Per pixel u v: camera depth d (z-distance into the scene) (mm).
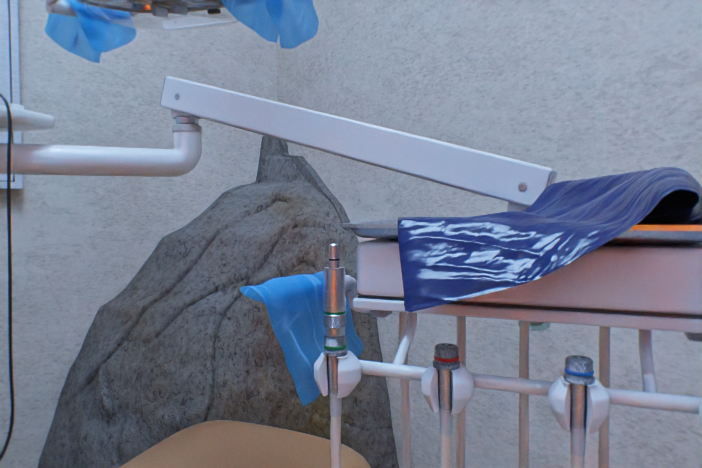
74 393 1618
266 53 2037
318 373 490
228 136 1956
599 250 448
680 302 425
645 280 434
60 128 1629
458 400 442
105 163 908
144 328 1603
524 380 448
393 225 508
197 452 985
